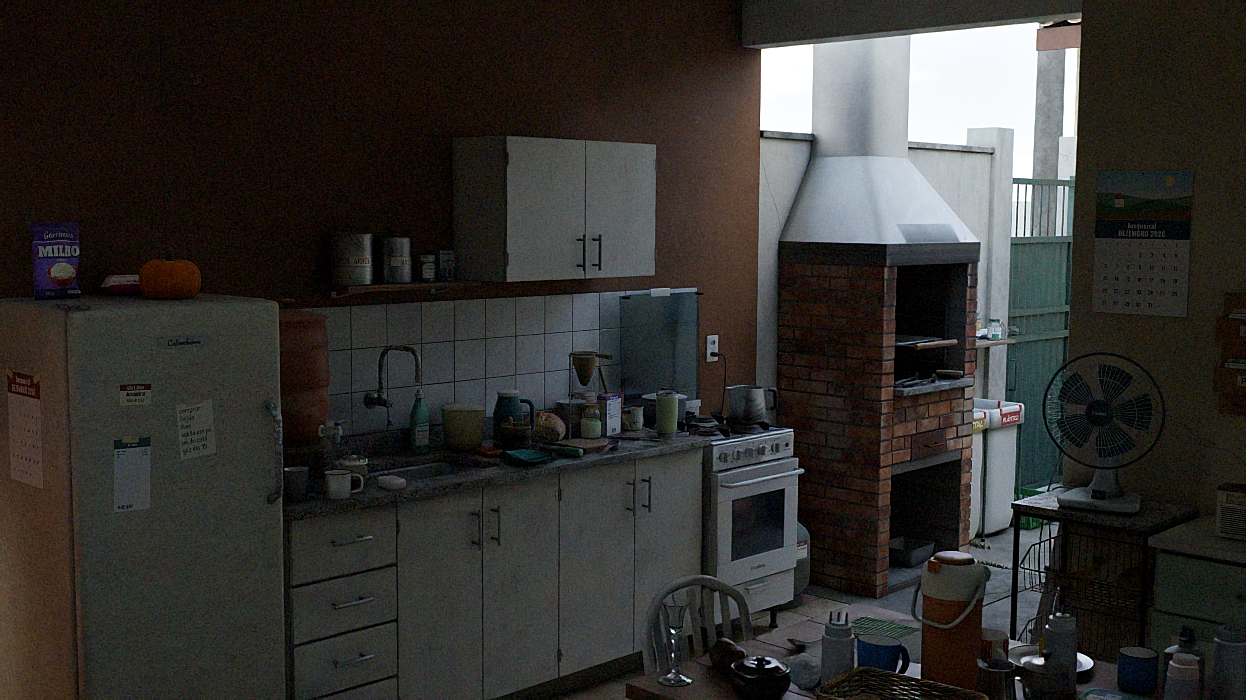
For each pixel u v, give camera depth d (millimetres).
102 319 3500
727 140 6178
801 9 5952
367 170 4797
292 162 4579
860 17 5745
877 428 6185
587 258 5170
